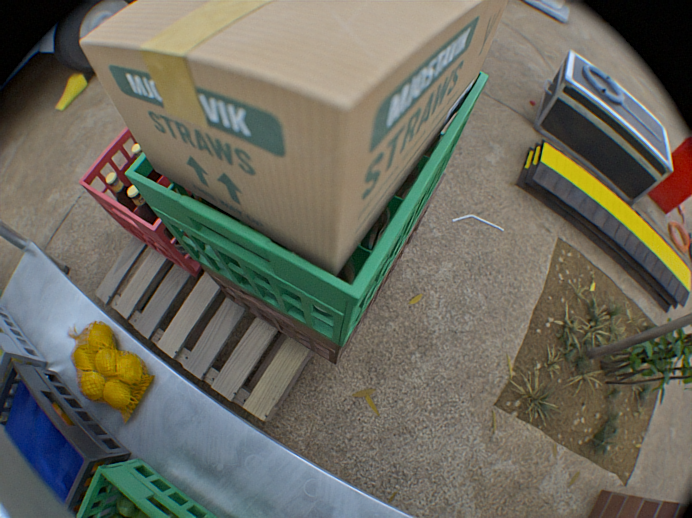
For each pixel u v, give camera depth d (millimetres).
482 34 256
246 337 851
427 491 893
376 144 205
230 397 816
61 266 975
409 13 163
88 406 685
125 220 715
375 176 251
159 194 349
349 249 329
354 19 158
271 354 959
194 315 861
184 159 293
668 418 929
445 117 363
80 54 1058
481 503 882
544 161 1008
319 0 165
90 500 488
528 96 1273
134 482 545
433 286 1031
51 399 672
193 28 157
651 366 717
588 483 885
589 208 996
